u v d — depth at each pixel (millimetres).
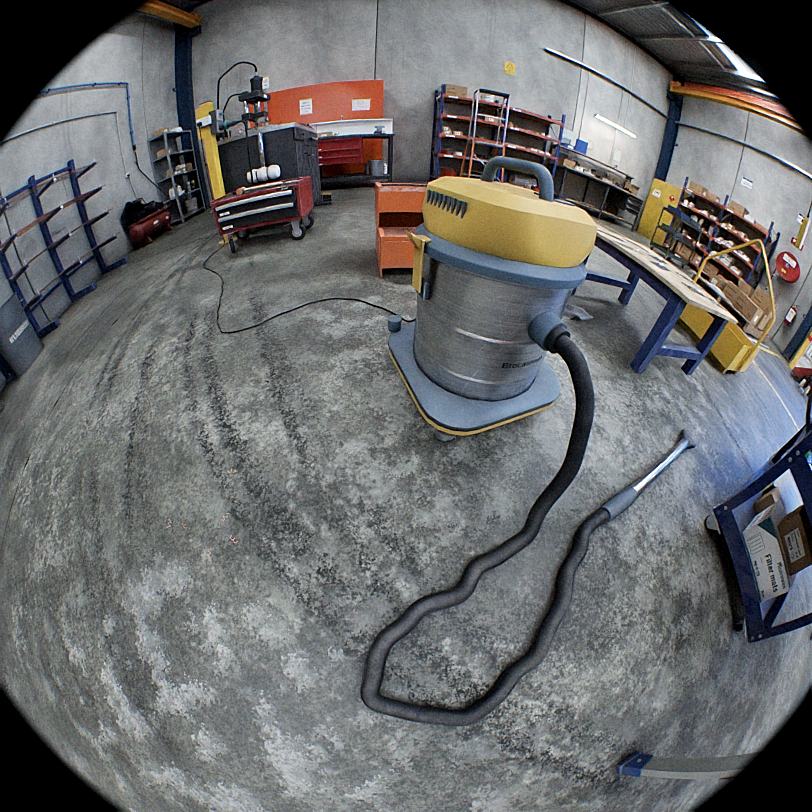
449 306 455
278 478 578
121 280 1611
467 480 596
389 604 433
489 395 569
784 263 1283
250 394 728
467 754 243
